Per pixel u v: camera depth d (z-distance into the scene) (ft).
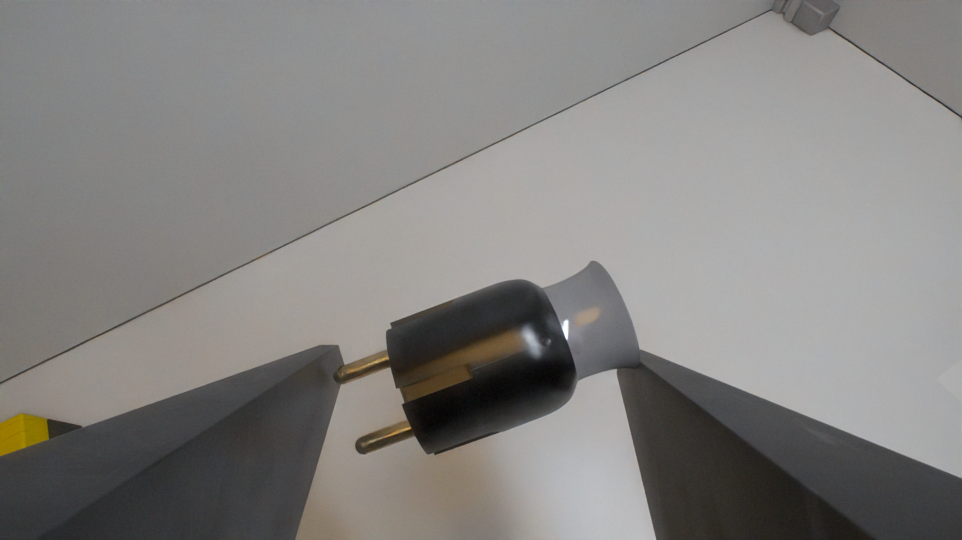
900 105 1.591
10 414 1.303
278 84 1.083
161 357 1.351
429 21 1.152
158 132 1.030
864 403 1.172
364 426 1.226
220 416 0.252
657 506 0.346
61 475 0.186
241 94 1.058
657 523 0.345
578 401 1.220
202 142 1.098
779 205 1.446
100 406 1.297
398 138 1.393
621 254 1.405
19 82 0.841
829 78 1.667
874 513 0.168
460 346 0.359
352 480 1.169
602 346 0.376
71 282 1.211
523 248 1.436
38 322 1.255
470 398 0.355
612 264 1.392
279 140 1.197
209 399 0.279
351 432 1.221
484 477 1.152
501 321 0.364
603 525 1.089
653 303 1.328
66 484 0.179
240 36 0.965
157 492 0.199
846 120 1.578
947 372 1.192
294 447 0.341
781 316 1.287
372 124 1.305
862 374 1.204
